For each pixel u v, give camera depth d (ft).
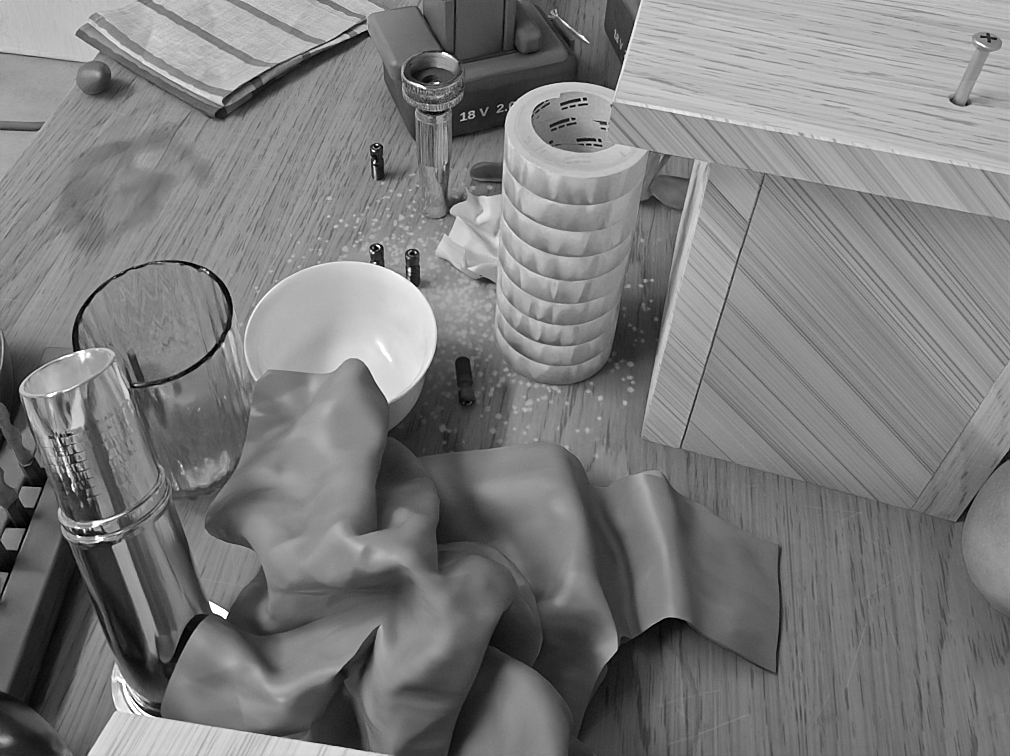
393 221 1.886
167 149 2.054
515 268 1.464
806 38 1.092
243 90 2.130
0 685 1.204
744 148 1.007
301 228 1.877
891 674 1.265
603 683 1.264
